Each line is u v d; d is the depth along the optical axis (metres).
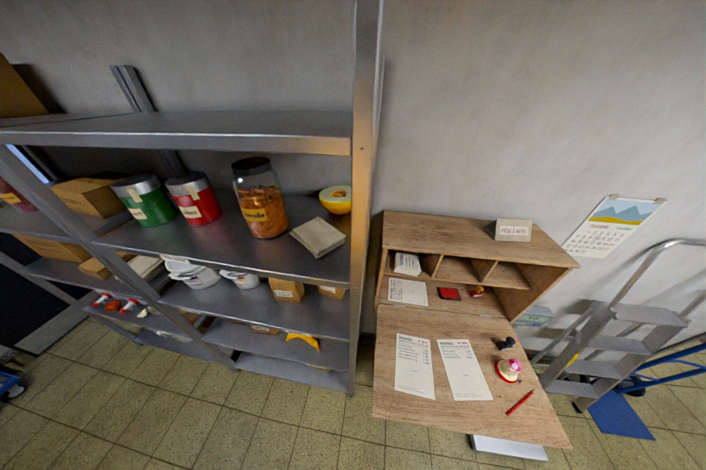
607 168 0.620
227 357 1.300
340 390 1.275
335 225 0.687
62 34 0.613
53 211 0.504
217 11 0.529
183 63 0.624
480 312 0.900
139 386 1.318
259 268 0.515
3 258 0.870
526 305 0.777
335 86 0.610
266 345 1.048
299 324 0.751
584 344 0.975
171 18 0.552
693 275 0.819
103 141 0.335
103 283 0.868
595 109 0.532
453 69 0.537
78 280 0.876
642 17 0.412
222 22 0.544
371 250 1.034
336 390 1.288
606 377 1.108
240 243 0.596
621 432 1.146
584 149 0.599
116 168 0.959
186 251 0.559
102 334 1.599
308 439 1.145
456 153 0.677
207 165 0.865
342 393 1.347
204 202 0.640
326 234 0.597
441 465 1.059
